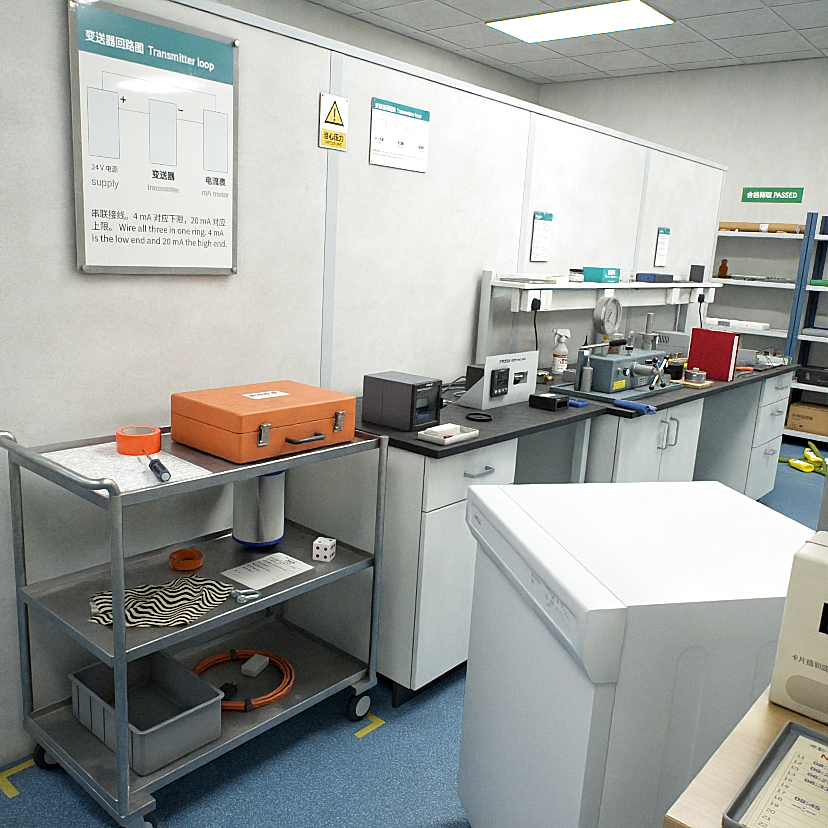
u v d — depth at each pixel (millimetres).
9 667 2000
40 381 1922
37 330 1893
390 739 2243
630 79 7080
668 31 5623
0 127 1746
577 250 3779
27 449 1674
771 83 6324
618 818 1296
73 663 2136
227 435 1888
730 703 1295
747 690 1297
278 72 2279
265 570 2132
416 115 2745
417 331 2980
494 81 7139
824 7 4900
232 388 2148
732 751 818
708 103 6664
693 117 6760
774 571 1370
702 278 4575
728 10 5071
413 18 5682
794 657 885
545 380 3306
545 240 3529
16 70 1749
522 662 1520
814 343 6367
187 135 2077
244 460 1885
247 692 2169
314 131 2421
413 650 2310
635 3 4996
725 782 769
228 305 2301
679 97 6816
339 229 2577
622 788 1284
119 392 2088
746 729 858
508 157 3212
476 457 2343
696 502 1733
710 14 5176
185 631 1755
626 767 1275
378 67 2573
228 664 2303
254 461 1928
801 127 6223
